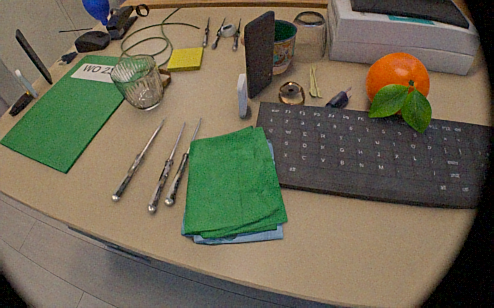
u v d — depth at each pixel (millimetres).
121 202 336
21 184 376
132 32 696
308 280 245
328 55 503
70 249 999
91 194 350
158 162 374
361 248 257
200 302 823
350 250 258
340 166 313
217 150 349
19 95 1448
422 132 320
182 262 274
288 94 437
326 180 305
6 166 408
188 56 545
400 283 224
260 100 438
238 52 551
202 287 858
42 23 1404
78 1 1647
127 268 929
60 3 1499
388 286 225
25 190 367
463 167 279
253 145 331
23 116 493
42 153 410
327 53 508
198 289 854
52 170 389
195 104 452
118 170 373
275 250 271
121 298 852
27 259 973
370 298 221
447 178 276
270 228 281
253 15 667
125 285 884
